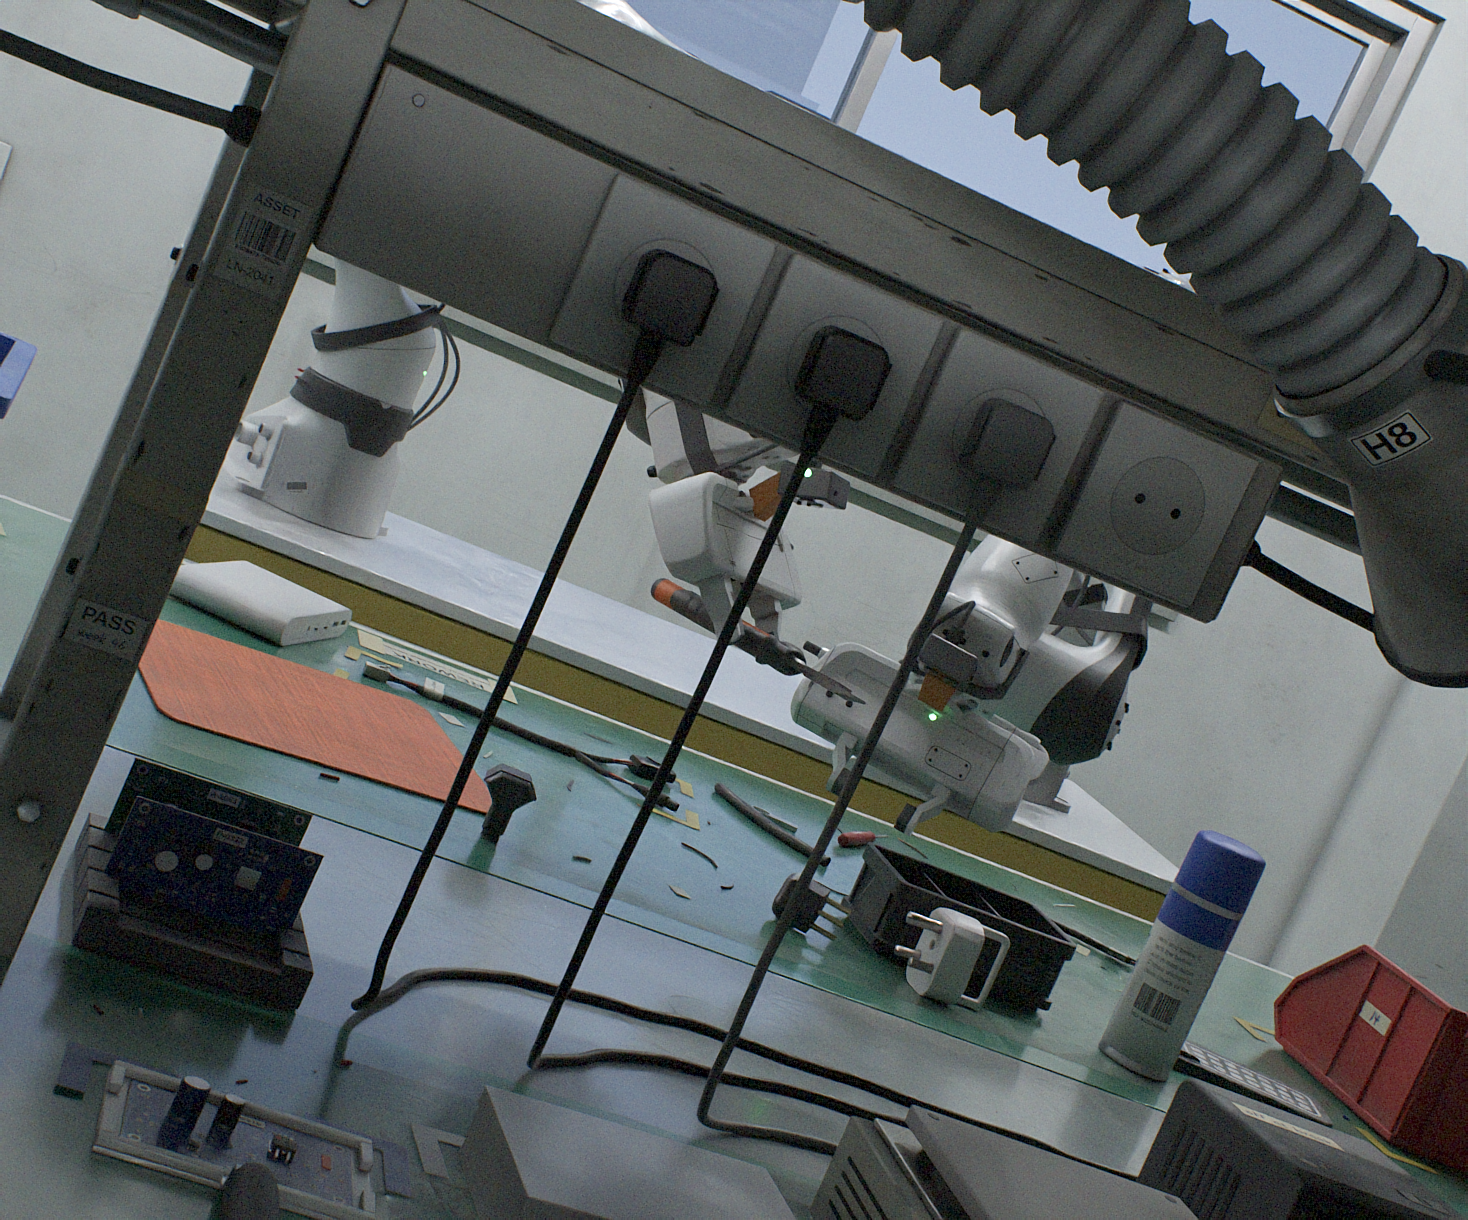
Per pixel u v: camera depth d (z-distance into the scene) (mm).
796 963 1679
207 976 1170
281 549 2230
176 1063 1065
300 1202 970
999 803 1841
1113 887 2481
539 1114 1083
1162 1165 1443
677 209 1089
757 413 1119
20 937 1105
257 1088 1074
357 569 2249
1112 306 1160
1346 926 4269
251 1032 1134
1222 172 953
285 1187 972
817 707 1871
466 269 1082
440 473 3896
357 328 2366
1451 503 1000
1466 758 4139
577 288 1087
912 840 2323
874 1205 1129
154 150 3688
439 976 1321
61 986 1096
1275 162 959
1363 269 975
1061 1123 1580
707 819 2016
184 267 1441
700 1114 1232
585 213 1089
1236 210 962
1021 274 1146
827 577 4089
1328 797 4404
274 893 1225
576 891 1616
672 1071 1340
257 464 2412
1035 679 1989
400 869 1496
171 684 1691
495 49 1067
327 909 1360
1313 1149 1390
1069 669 1991
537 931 1491
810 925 1771
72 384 3736
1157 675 4272
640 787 1988
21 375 1643
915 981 1752
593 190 1087
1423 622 1032
